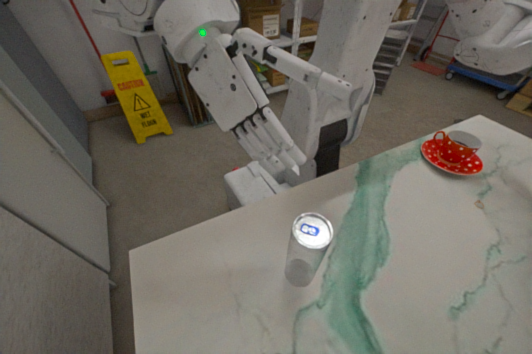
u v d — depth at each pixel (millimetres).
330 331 346
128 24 249
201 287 388
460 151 555
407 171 594
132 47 1829
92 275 872
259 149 294
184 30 214
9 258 554
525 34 495
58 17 1524
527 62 509
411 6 2530
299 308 368
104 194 1441
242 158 1698
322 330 347
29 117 917
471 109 2252
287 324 352
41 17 1487
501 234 467
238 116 261
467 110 2238
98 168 1605
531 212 507
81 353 658
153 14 219
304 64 193
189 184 1510
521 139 700
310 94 499
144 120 1745
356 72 496
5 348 463
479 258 431
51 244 719
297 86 527
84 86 1841
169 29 217
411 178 576
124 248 1190
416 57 3128
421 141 686
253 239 452
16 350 483
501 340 341
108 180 1526
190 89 1763
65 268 738
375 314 363
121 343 909
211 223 477
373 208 509
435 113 2190
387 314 363
